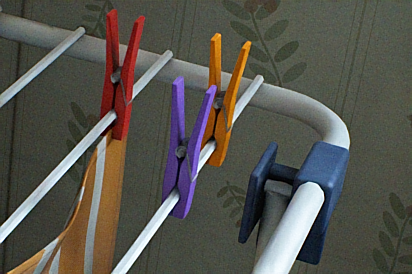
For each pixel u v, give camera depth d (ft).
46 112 3.260
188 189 1.982
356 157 3.024
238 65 2.080
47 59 2.354
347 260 3.159
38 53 3.190
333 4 2.872
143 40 3.074
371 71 2.914
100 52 2.493
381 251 3.116
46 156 3.322
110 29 2.139
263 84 2.434
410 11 2.817
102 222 2.330
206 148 2.133
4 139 3.343
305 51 2.947
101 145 2.191
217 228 3.245
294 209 2.031
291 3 2.905
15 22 2.539
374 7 2.842
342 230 3.126
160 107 3.142
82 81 3.183
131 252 1.821
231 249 3.259
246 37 2.981
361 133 2.992
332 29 2.900
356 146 3.011
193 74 2.450
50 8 3.120
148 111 3.158
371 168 3.024
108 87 2.190
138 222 3.318
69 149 3.288
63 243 2.152
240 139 3.107
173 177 1.981
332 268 3.184
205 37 3.016
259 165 2.195
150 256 3.354
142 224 3.316
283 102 2.410
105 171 2.253
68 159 2.034
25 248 3.484
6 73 3.248
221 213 3.220
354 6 2.857
